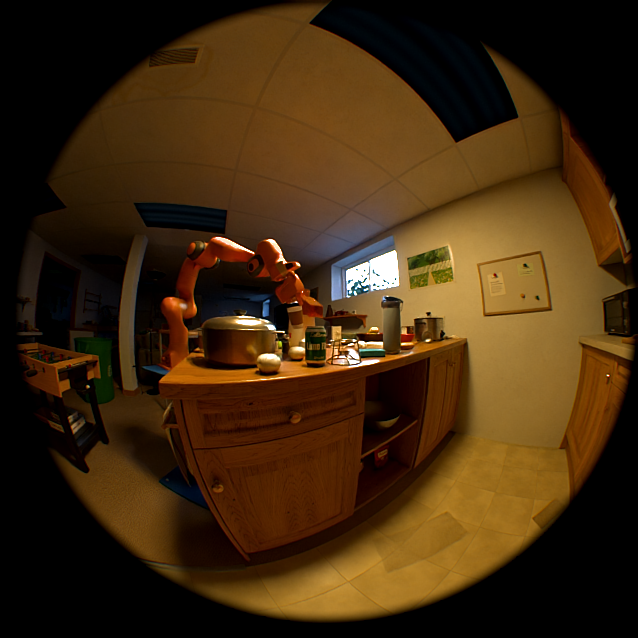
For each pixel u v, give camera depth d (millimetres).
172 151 646
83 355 471
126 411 953
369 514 527
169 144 573
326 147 928
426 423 818
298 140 855
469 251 1231
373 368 541
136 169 605
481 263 1130
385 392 1043
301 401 432
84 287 1628
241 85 361
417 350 775
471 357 1192
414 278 1761
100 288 2345
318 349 509
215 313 7407
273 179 1229
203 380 296
